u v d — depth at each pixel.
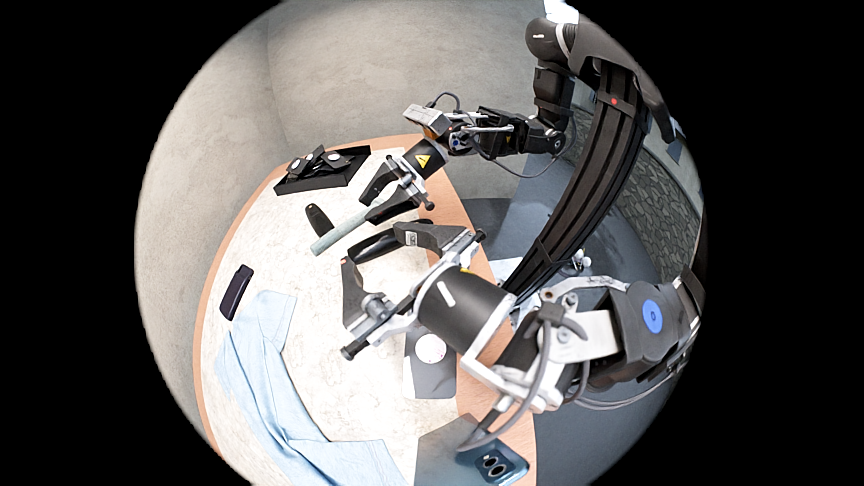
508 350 0.085
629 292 0.051
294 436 0.102
